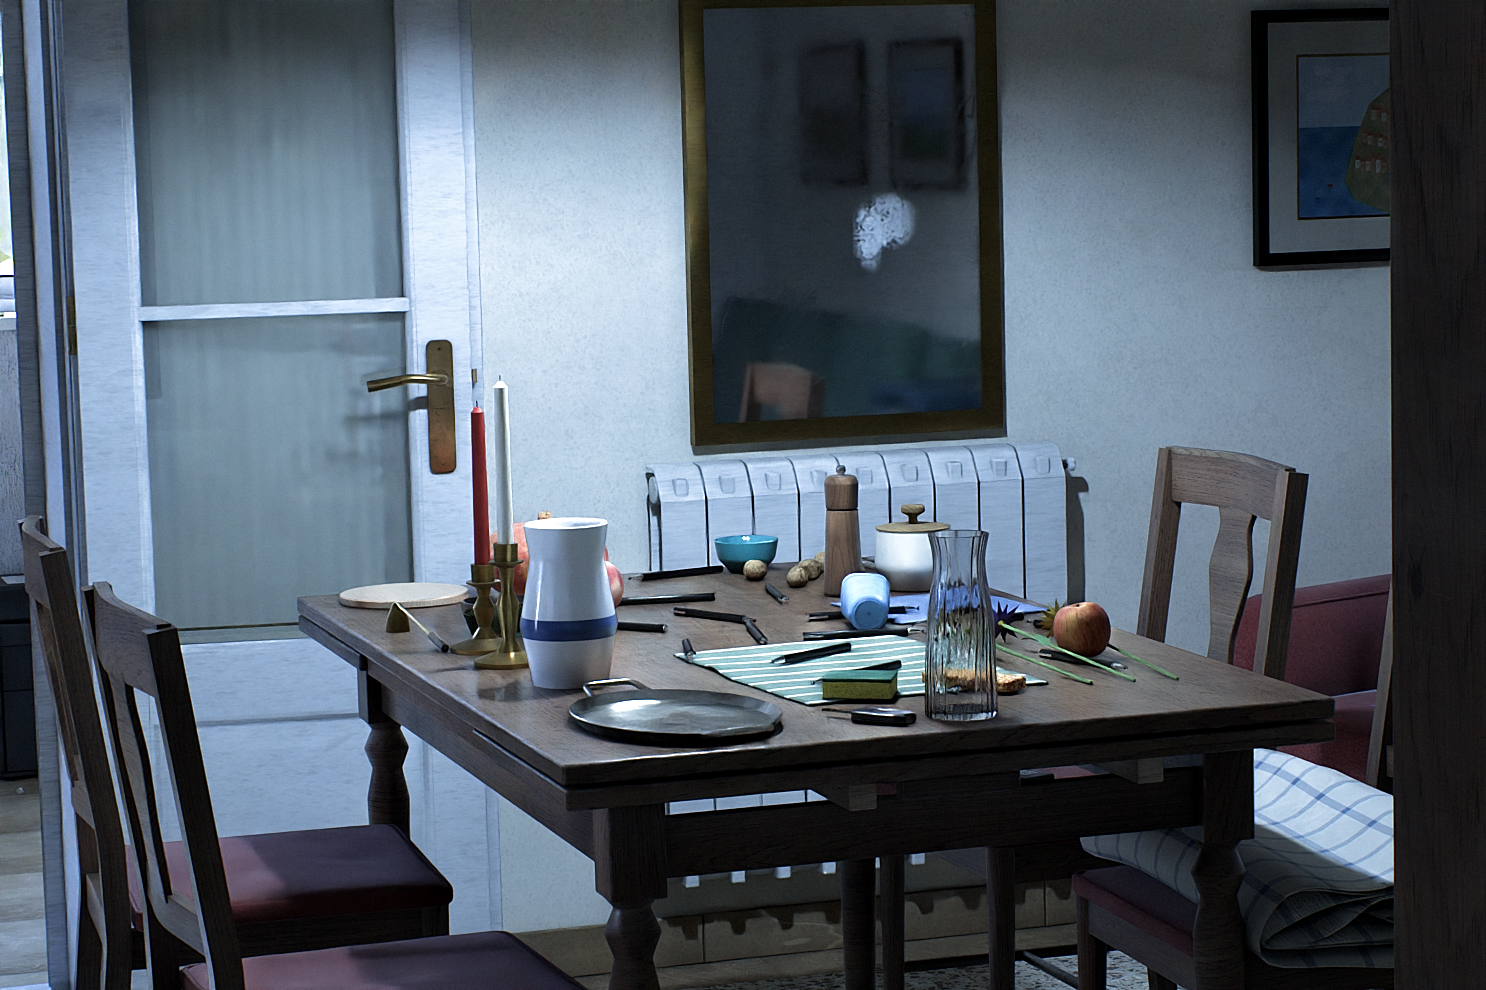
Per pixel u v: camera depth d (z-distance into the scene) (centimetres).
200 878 369.1
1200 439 612.2
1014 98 594.8
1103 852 450.1
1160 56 602.6
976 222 592.3
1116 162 602.0
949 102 588.6
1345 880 408.8
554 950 582.6
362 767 556.8
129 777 390.2
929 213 589.4
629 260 576.0
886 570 485.4
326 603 489.5
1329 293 617.4
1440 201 92.6
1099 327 604.0
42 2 546.3
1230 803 398.6
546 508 575.7
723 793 371.3
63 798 577.2
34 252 570.0
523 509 574.5
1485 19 89.9
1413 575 95.2
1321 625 585.1
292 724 554.8
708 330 578.7
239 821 554.2
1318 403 618.8
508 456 429.2
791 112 579.9
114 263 541.0
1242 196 610.2
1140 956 430.9
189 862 370.0
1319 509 621.0
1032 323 599.9
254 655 551.4
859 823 386.5
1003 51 593.3
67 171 545.0
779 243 581.5
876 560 487.5
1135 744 386.1
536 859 581.1
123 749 389.9
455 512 554.8
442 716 420.5
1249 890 406.9
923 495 586.0
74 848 567.6
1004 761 381.3
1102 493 607.3
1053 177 598.5
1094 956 447.4
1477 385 91.4
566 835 399.7
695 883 580.3
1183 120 605.2
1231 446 614.3
